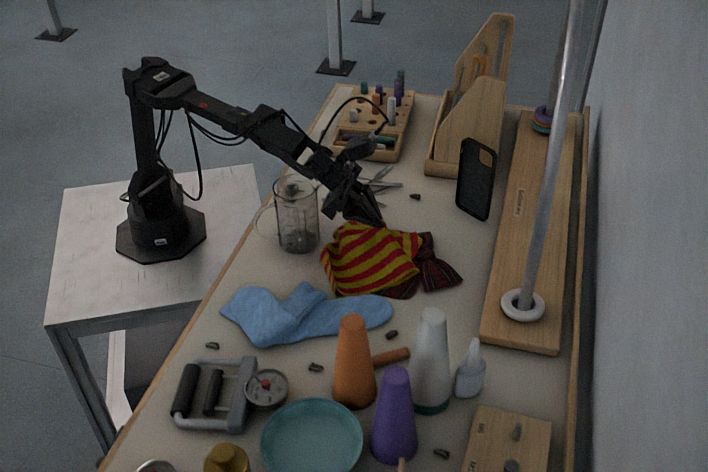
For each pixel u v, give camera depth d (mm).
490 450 950
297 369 1095
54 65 3570
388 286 1225
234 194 1716
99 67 3546
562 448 981
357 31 3830
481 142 1396
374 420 944
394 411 900
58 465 1825
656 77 965
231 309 1179
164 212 1533
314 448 981
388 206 1408
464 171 1349
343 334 954
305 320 1164
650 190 868
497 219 1371
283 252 1306
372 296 1203
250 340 1142
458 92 1678
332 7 3278
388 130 1568
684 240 659
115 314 1416
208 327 1165
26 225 2586
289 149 1171
